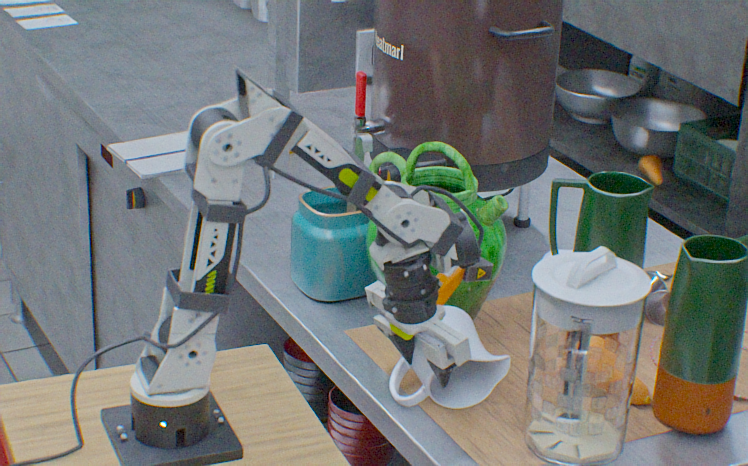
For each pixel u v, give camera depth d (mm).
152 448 1801
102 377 1976
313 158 1720
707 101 4932
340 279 2207
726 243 1893
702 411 1902
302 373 2553
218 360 2028
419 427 1923
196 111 2937
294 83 2542
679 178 4563
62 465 1787
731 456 1890
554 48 2347
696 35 4088
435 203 1878
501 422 1939
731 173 4351
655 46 4254
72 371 3448
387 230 1782
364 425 2404
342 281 2210
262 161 1691
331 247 2180
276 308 2235
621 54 5738
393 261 1828
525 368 2069
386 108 2374
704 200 4416
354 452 2429
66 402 1916
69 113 3114
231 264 2375
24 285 3760
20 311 3978
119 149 2718
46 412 1893
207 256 1724
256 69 3181
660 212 4386
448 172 2122
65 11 3506
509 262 2375
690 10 4093
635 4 4305
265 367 2016
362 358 2078
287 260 2350
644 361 2100
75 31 3370
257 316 2688
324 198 2265
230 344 2685
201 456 1791
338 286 2211
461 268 1885
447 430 1917
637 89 5003
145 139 2770
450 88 2292
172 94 3019
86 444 1830
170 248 2668
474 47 2261
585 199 2037
